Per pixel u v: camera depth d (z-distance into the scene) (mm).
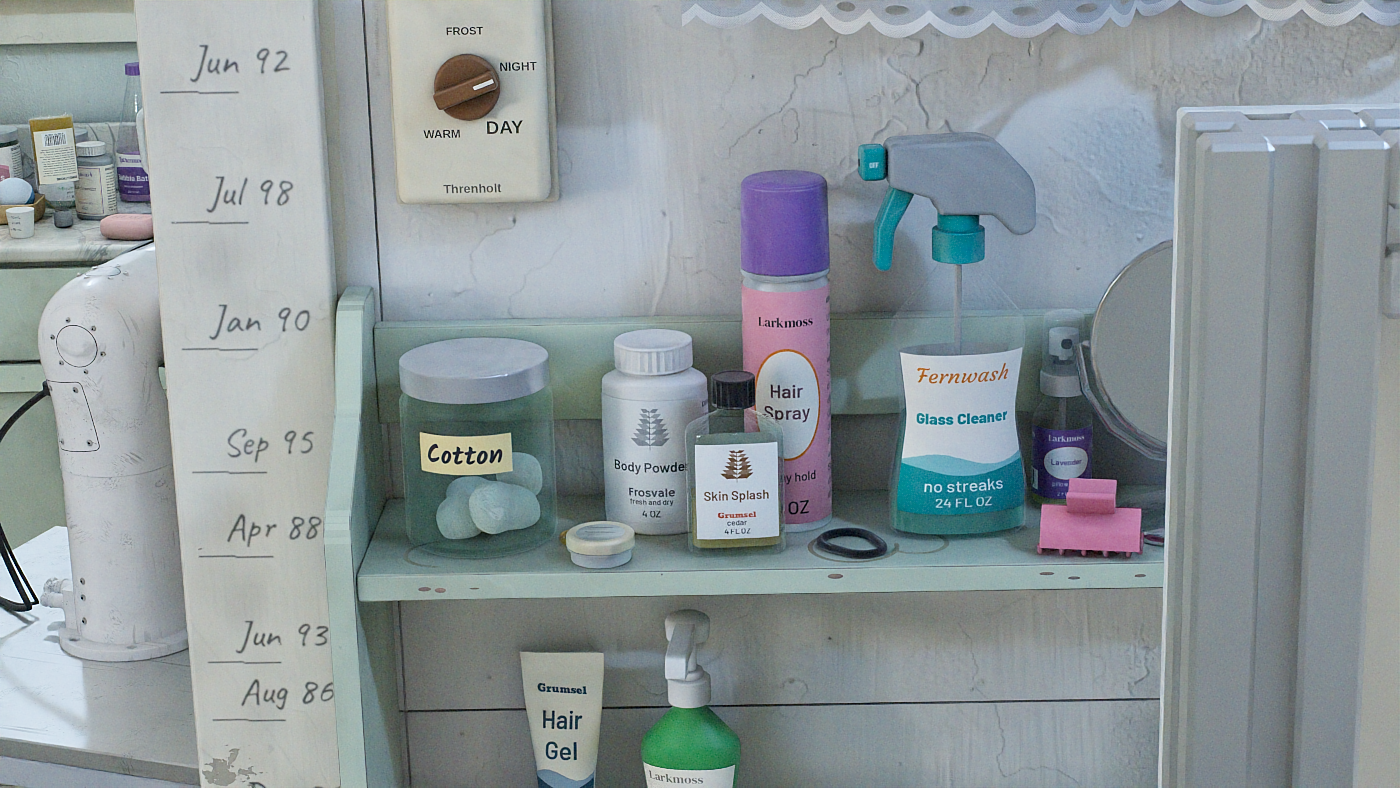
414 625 1584
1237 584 596
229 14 1460
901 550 1452
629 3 1475
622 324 1513
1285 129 584
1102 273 1515
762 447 1431
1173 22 1473
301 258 1500
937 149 1409
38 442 3965
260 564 1553
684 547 1465
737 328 1512
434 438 1438
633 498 1480
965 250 1427
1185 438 612
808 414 1467
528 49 1453
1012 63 1481
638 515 1482
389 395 1527
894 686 1591
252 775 1593
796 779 1609
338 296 1526
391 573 1437
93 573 2148
